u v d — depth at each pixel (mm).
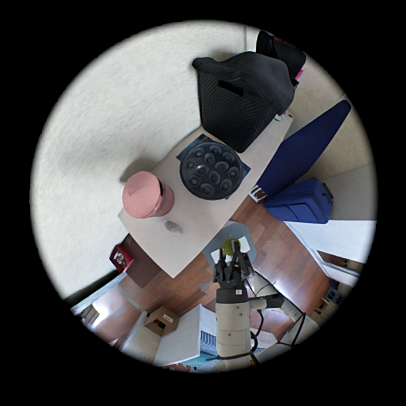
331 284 739
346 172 399
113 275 792
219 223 387
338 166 458
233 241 244
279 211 852
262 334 649
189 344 390
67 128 72
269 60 94
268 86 119
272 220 1099
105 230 360
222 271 211
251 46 155
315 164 680
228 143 424
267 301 137
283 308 166
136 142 259
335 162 468
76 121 81
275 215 977
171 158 434
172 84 188
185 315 840
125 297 889
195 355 266
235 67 131
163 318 711
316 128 357
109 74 69
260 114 205
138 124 219
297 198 573
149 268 539
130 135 223
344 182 402
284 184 760
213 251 773
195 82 227
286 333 100
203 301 925
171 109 265
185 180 391
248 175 419
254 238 1068
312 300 786
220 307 125
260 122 233
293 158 591
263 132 465
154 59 98
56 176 91
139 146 280
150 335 544
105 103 108
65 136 76
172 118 301
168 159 434
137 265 540
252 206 1131
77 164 132
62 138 72
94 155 164
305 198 498
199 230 383
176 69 152
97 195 238
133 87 127
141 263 544
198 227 385
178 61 133
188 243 374
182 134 416
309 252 994
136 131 231
